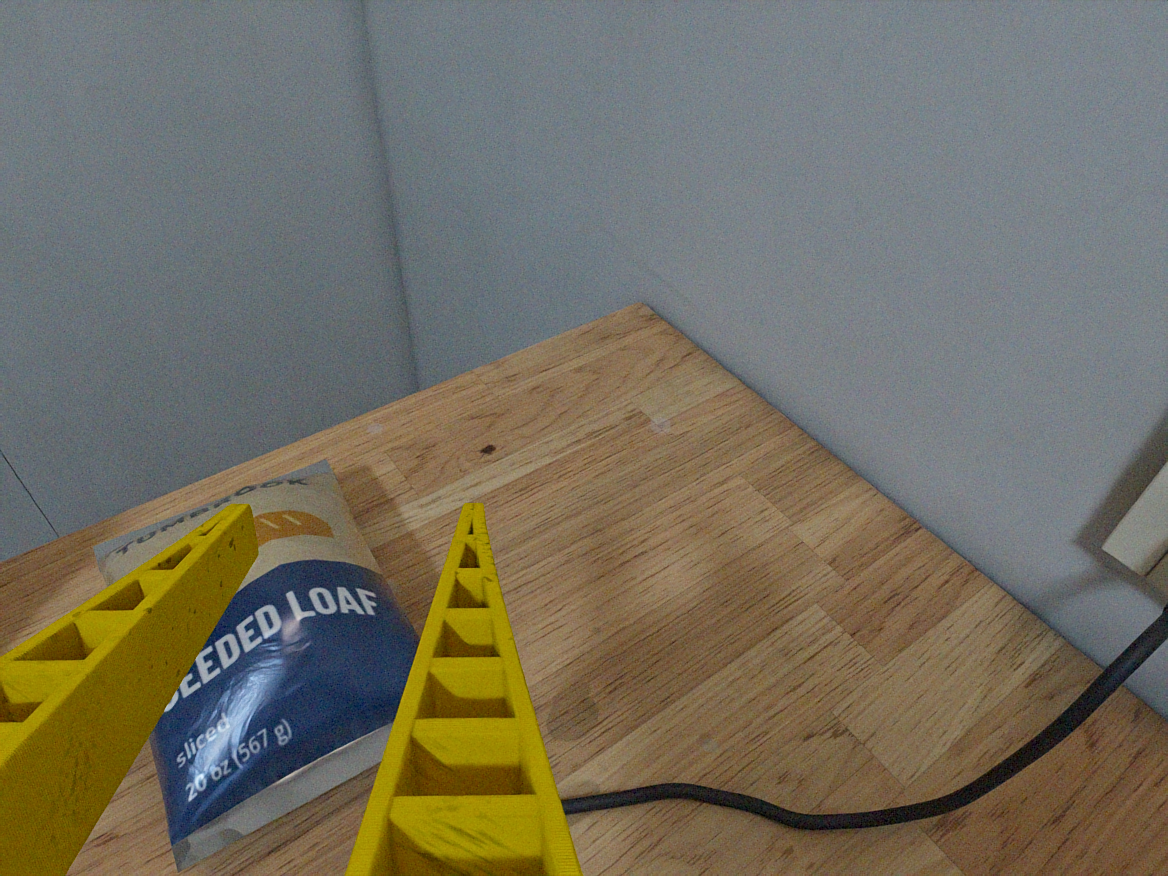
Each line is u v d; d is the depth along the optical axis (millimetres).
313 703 316
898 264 415
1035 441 391
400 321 1092
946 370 417
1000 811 353
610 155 578
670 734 372
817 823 338
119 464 968
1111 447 361
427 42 736
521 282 774
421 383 1163
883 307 434
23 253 773
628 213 589
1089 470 374
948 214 381
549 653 399
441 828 88
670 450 501
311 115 858
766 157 459
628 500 471
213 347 950
